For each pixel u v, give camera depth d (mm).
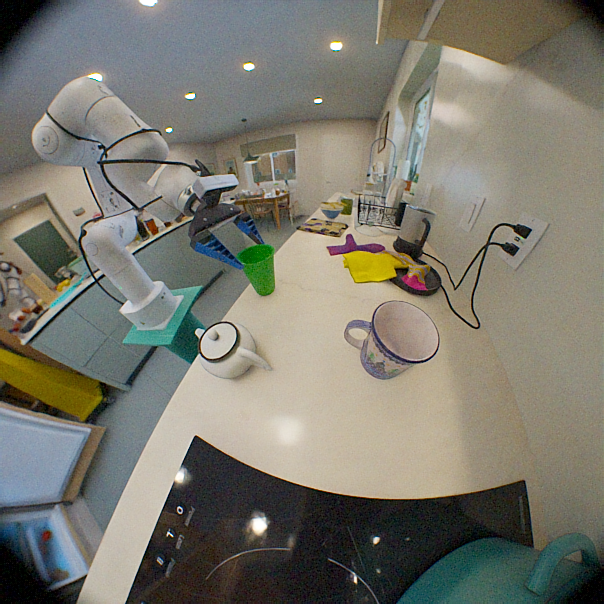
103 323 600
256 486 103
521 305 164
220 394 187
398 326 212
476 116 185
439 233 492
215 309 1509
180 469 98
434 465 106
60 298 349
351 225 708
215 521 64
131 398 718
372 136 2310
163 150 144
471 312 288
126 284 213
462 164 306
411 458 120
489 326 239
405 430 147
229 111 1455
